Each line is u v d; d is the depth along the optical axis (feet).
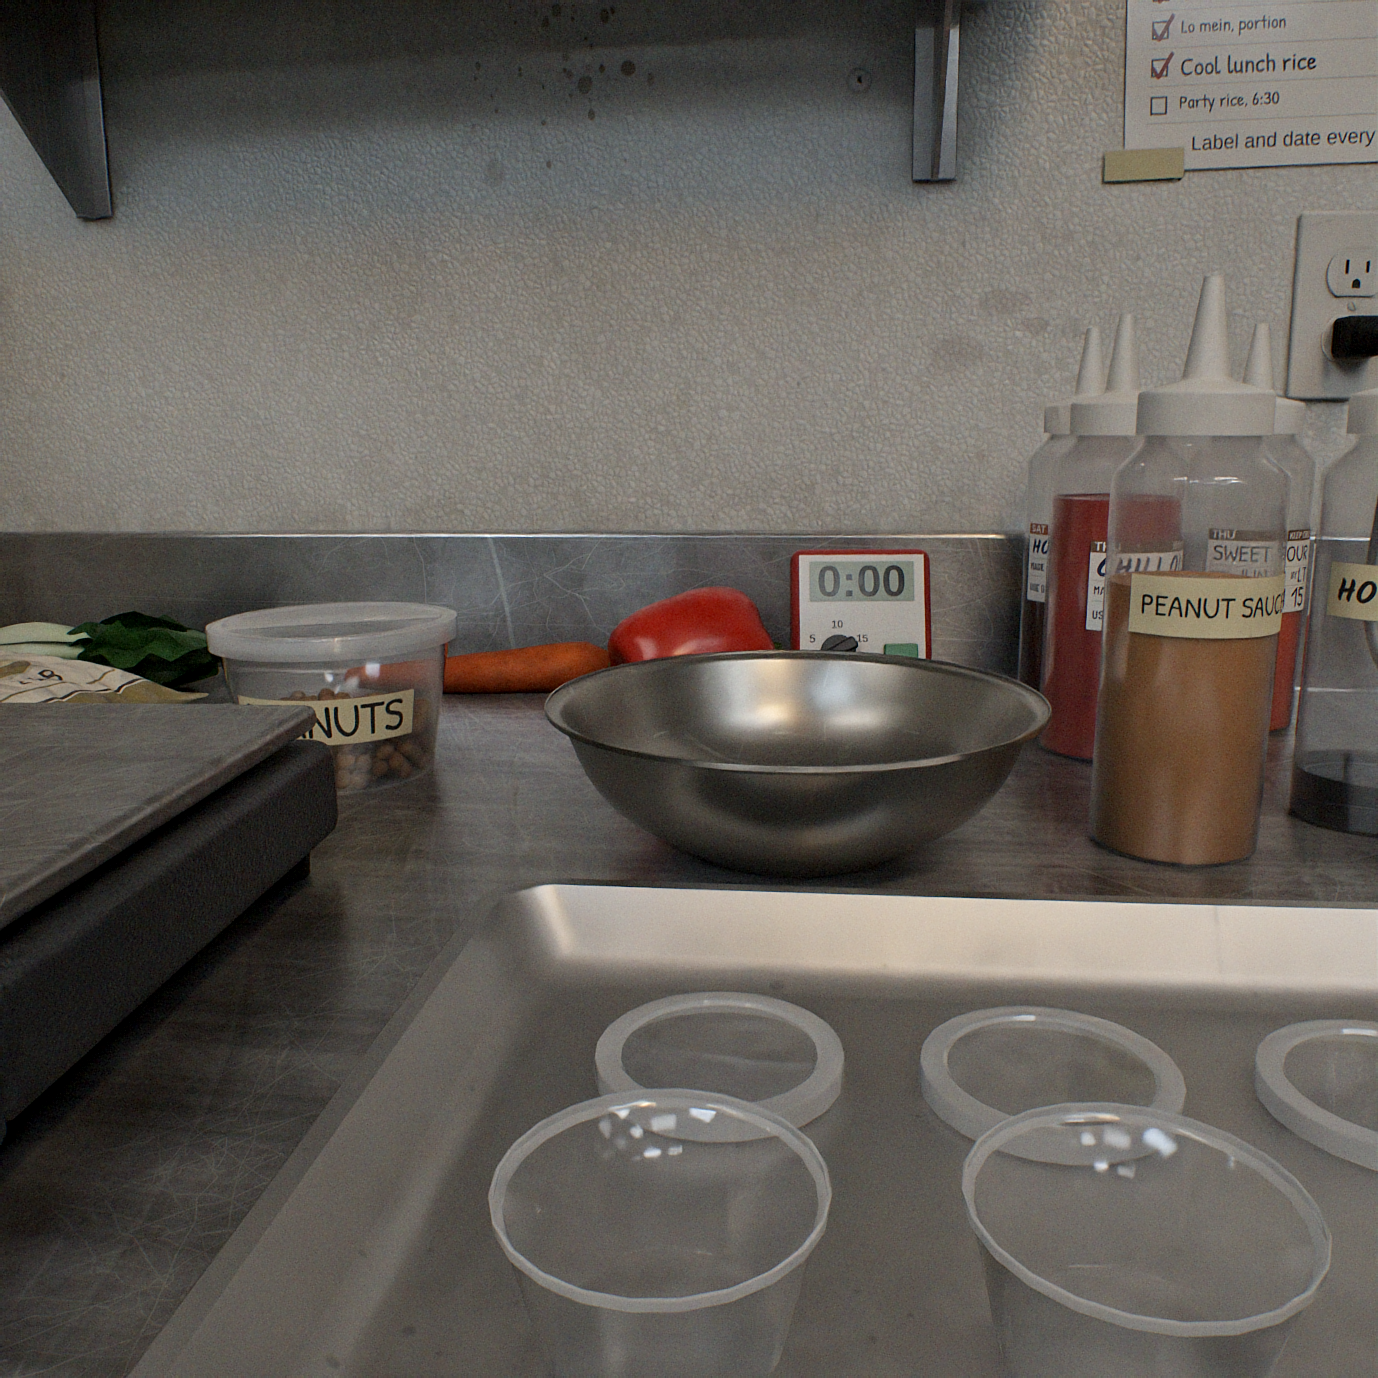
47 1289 0.772
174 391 2.762
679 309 2.568
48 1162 0.910
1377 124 2.299
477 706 2.409
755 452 2.614
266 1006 1.163
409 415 2.700
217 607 2.754
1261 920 1.158
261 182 2.628
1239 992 1.138
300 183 2.617
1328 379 2.404
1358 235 2.337
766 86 2.445
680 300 2.564
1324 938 1.147
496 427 2.679
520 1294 0.765
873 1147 0.919
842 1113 0.966
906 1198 0.857
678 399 2.611
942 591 2.522
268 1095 1.005
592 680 1.705
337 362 2.695
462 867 1.529
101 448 2.818
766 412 2.592
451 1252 0.805
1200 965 1.155
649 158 2.508
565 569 2.622
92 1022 0.978
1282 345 2.420
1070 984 1.158
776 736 1.832
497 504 2.718
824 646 2.289
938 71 2.223
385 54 2.532
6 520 2.893
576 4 2.459
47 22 2.486
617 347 2.604
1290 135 2.326
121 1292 0.770
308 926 1.351
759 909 1.215
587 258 2.571
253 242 2.660
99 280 2.728
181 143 2.633
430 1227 0.828
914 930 1.193
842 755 1.795
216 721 1.410
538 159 2.539
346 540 2.675
